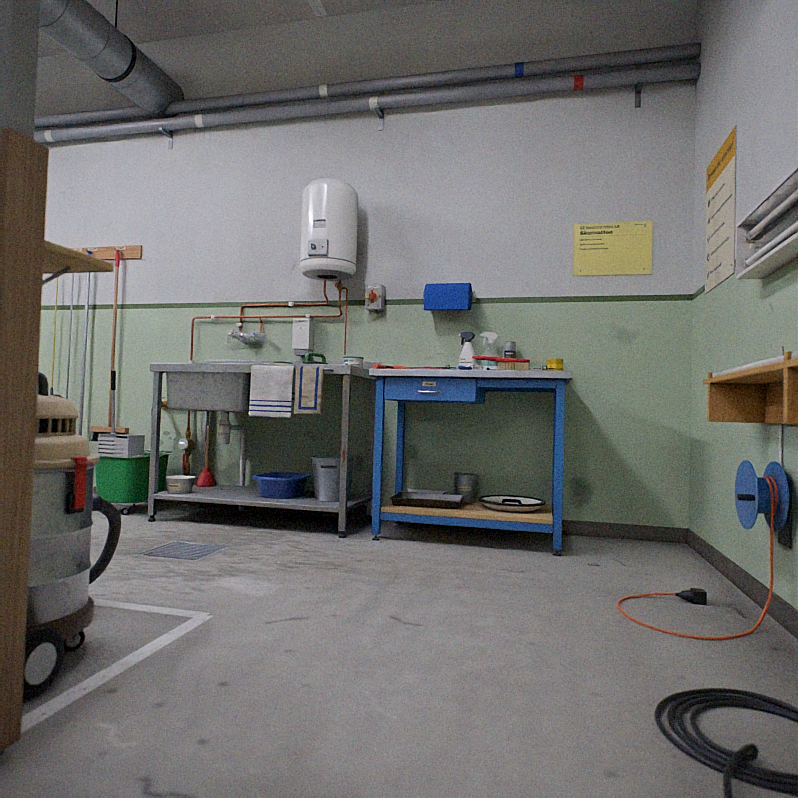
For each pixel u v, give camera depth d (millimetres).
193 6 3775
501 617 1939
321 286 3774
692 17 3295
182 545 2813
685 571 2606
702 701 1384
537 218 3461
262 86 3928
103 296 4171
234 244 3935
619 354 3323
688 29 3298
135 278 4112
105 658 1534
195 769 1077
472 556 2762
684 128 3285
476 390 2962
